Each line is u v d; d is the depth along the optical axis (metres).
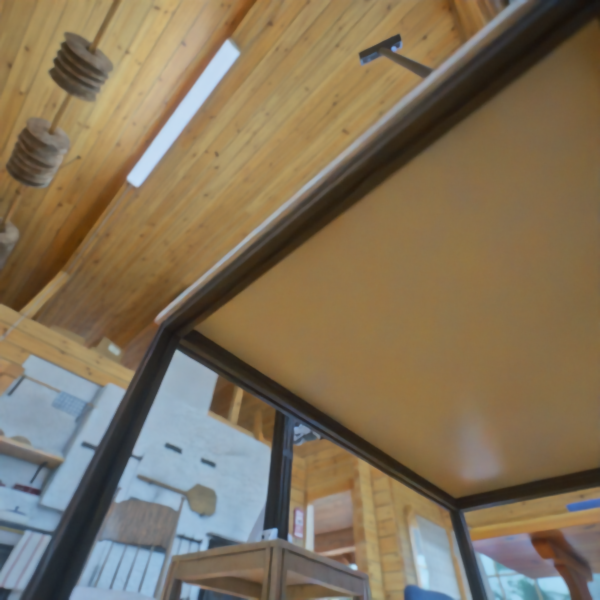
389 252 0.568
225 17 2.554
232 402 5.025
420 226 0.533
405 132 0.405
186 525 2.997
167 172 3.522
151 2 2.390
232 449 3.771
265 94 3.087
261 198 4.087
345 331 0.702
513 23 0.359
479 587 1.100
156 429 3.233
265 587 0.732
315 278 0.612
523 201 0.498
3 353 3.152
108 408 3.419
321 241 0.559
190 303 0.624
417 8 2.783
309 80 3.070
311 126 3.450
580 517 1.277
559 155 0.453
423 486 1.147
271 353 0.761
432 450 1.043
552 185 0.481
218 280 0.581
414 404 0.876
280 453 1.200
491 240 0.545
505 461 1.072
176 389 4.073
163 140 2.879
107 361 3.853
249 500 3.604
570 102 0.412
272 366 0.793
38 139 2.166
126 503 2.198
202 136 3.285
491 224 0.526
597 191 0.484
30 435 2.997
